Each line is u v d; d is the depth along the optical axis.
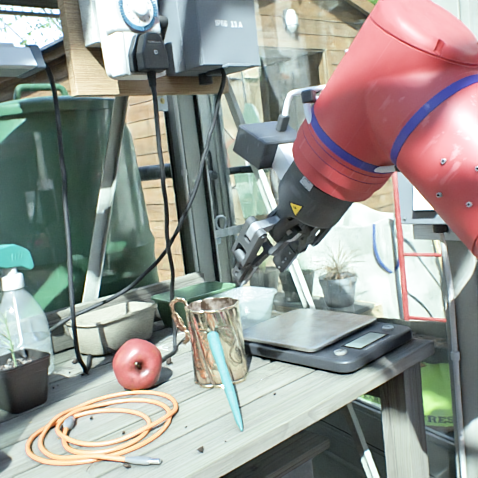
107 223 1.116
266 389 0.764
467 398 0.863
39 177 1.159
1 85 5.840
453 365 0.860
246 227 0.619
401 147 0.488
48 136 1.160
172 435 0.665
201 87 0.972
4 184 1.163
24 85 1.283
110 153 1.124
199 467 0.588
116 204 1.236
